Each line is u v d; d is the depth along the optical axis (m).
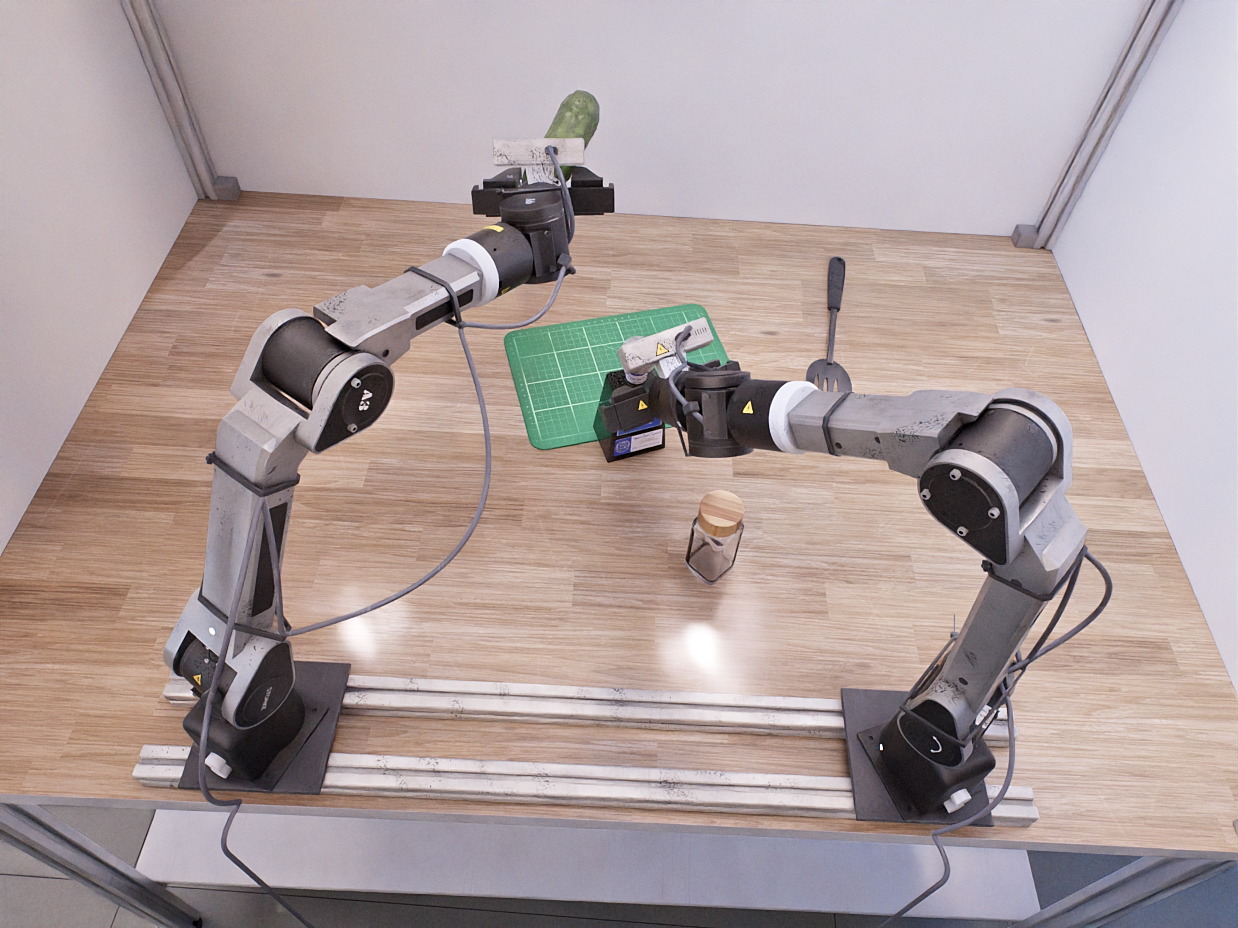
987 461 0.551
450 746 0.889
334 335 0.648
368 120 1.325
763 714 0.894
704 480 1.112
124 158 1.199
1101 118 1.255
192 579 0.991
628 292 1.324
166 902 1.352
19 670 0.917
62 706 0.896
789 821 0.860
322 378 0.636
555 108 1.300
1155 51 1.178
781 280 1.358
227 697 0.723
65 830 1.075
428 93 1.289
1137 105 1.217
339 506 1.061
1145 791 0.896
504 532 1.050
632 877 1.336
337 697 0.877
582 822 0.860
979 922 1.531
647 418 0.895
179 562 1.004
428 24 1.210
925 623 1.002
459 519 1.058
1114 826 0.873
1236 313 0.999
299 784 0.824
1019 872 1.369
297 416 0.640
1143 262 1.181
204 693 0.722
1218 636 1.000
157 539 1.021
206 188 1.394
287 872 1.318
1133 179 1.216
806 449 0.687
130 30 1.197
